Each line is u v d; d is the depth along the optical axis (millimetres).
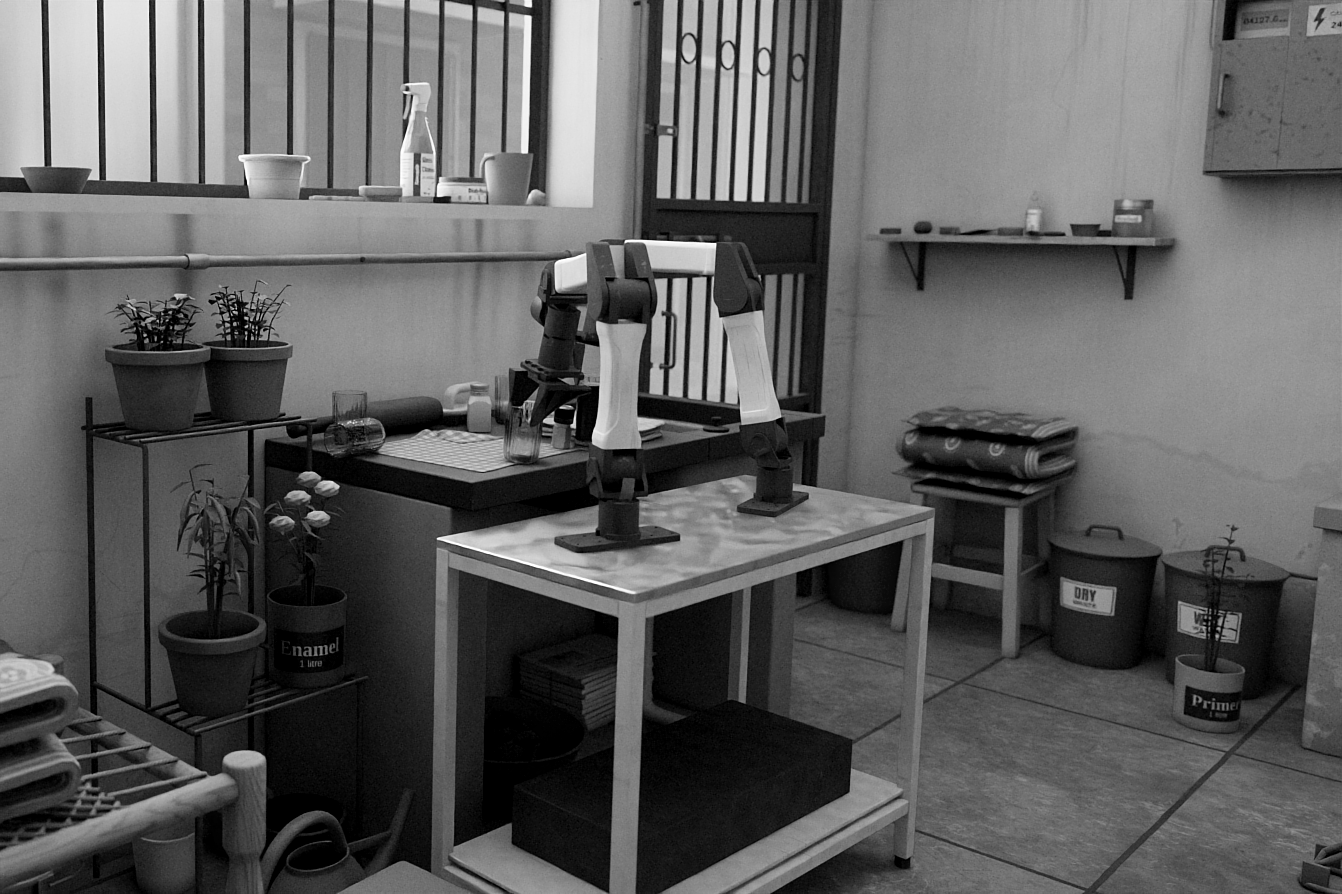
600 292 1958
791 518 2198
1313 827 2541
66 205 2167
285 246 2500
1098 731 3017
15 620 2175
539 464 2272
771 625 2944
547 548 1976
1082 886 2303
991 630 3768
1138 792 2691
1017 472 3470
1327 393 3253
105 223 2222
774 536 2068
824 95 3876
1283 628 3359
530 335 3032
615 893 1805
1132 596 3406
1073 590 3465
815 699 3202
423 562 2209
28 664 1631
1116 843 2466
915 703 2316
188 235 2342
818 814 2242
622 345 1971
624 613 1757
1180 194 3456
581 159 3160
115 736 1985
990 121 3796
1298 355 3292
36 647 2208
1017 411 3802
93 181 2364
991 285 3829
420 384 2793
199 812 1696
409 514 2226
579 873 2010
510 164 2966
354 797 2388
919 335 3997
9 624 2168
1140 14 3493
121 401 2152
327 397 2611
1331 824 2555
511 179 2974
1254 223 3339
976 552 3864
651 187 3310
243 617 2163
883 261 4062
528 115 3271
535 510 3107
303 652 2182
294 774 2515
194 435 2126
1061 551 3491
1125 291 3548
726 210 3562
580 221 3120
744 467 2769
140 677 2362
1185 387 3481
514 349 2997
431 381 2816
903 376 4043
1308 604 3316
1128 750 2908
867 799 2303
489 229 2898
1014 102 3744
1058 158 3669
